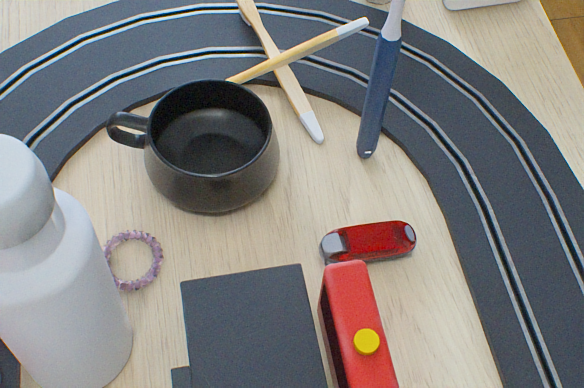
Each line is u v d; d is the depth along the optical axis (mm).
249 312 496
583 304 560
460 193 607
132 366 522
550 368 531
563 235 598
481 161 625
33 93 635
